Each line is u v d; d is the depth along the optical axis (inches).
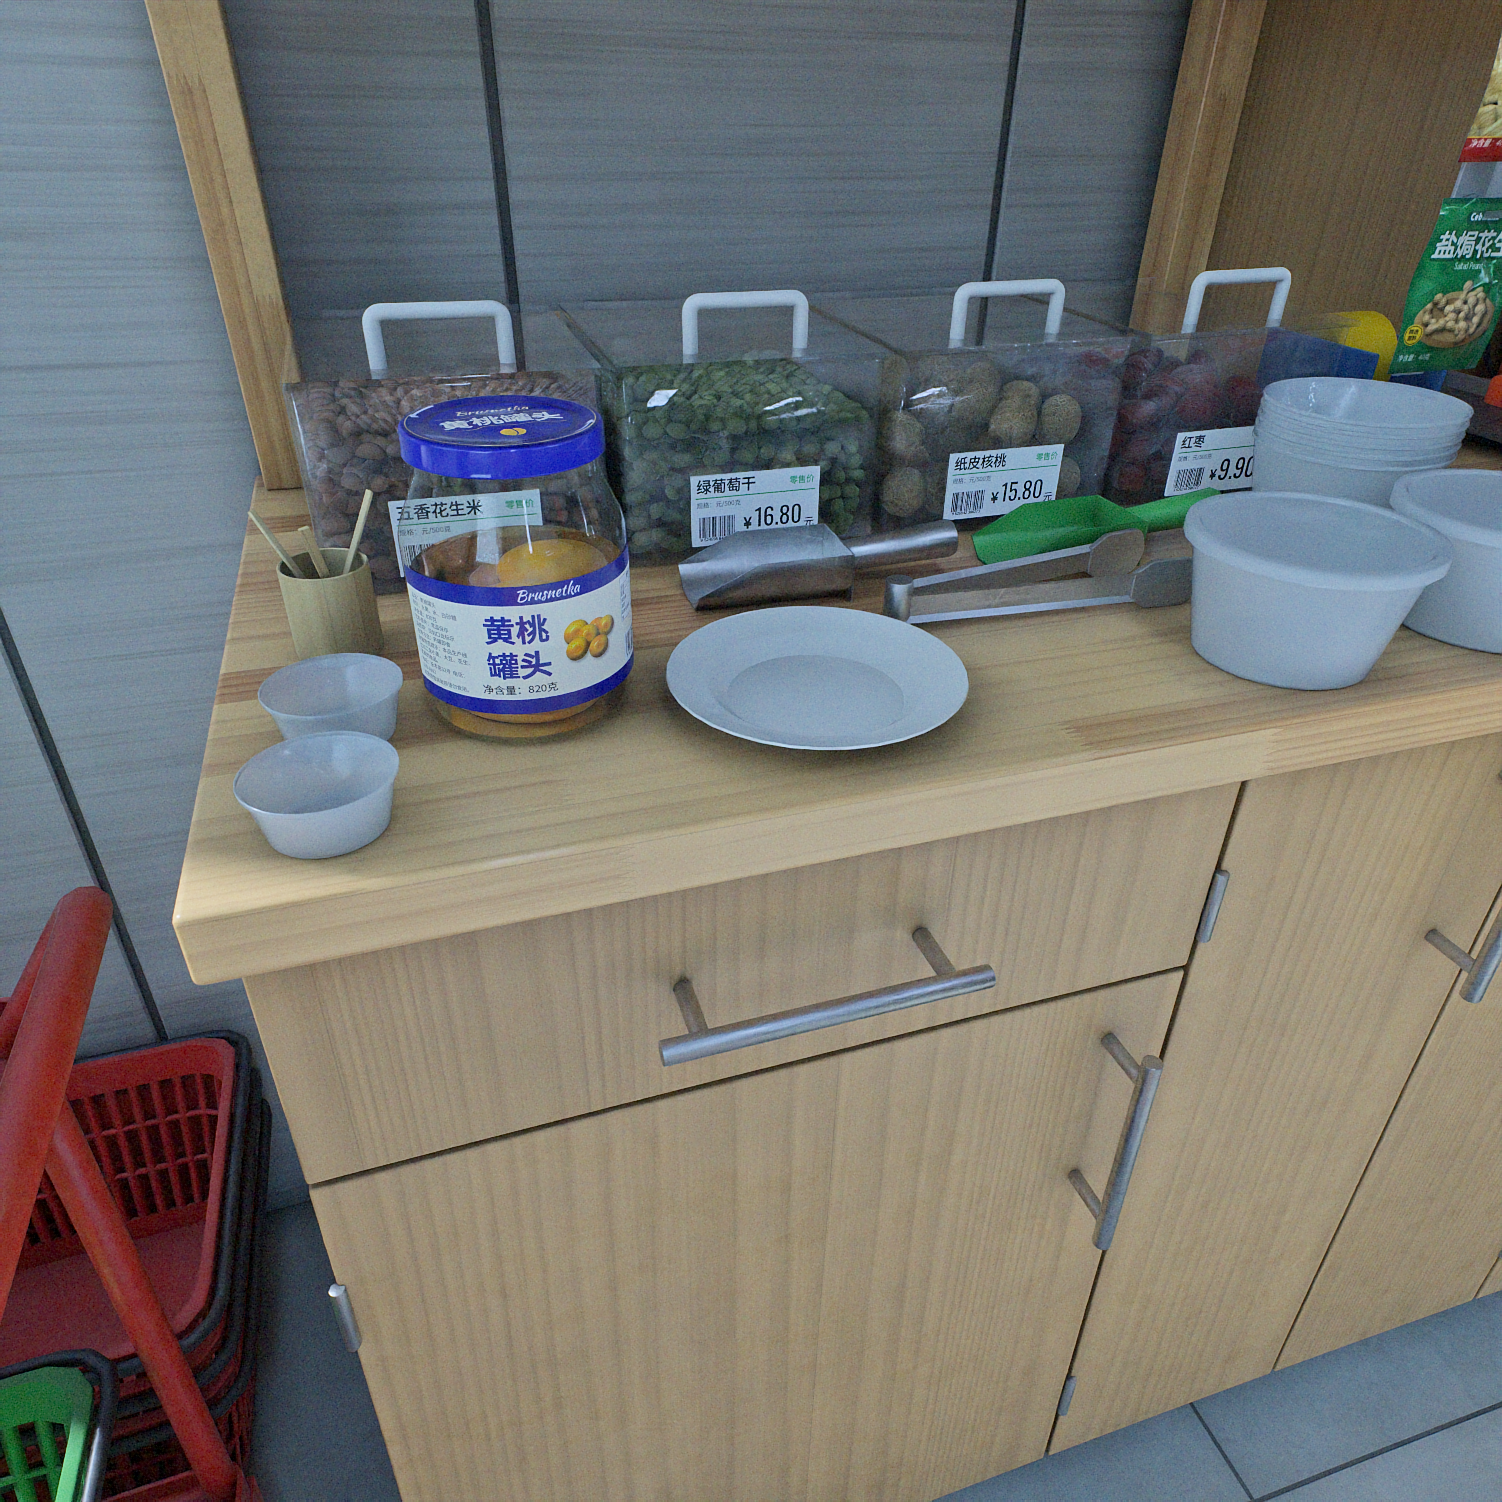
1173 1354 36.65
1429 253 27.98
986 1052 24.85
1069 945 23.83
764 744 20.01
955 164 35.21
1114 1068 26.86
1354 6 35.66
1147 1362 36.32
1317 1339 39.95
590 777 18.97
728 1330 27.27
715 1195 24.32
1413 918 27.65
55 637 33.83
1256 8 33.48
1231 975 26.41
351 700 21.14
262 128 29.06
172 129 28.50
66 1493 25.82
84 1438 26.86
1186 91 34.99
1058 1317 32.67
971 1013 23.95
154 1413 33.65
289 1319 44.94
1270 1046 28.65
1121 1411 37.67
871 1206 26.54
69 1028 18.30
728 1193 24.43
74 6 26.80
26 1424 31.78
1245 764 21.40
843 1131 24.64
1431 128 38.76
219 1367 33.27
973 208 36.12
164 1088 41.96
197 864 16.73
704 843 18.04
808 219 34.60
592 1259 24.05
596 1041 20.69
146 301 30.18
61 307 29.66
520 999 19.54
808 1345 28.88
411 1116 20.13
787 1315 27.80
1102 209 37.57
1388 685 22.41
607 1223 23.59
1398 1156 34.38
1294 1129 31.38
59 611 33.48
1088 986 24.81
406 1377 24.02
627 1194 23.31
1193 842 23.37
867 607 25.31
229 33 26.83
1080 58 34.83
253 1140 40.01
